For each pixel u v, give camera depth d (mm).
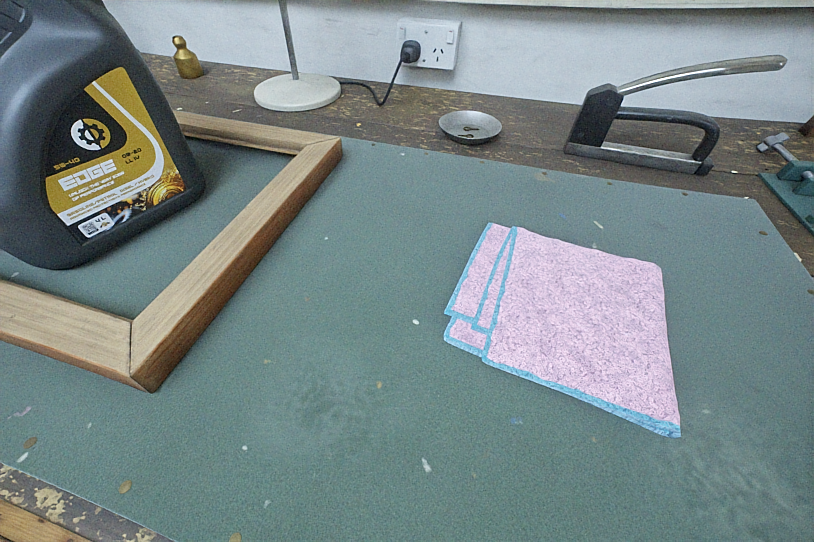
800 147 527
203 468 235
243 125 519
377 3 668
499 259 352
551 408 261
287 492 225
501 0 578
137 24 871
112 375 263
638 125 590
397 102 667
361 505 220
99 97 314
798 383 276
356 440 246
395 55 722
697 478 231
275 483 229
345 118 621
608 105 464
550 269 336
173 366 282
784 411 261
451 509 218
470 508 219
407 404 264
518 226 406
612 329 289
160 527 215
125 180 357
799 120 600
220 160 515
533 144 549
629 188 457
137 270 362
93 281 352
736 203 432
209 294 304
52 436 252
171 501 223
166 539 214
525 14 608
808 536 214
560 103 658
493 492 224
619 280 326
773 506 223
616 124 594
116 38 310
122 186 358
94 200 343
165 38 871
